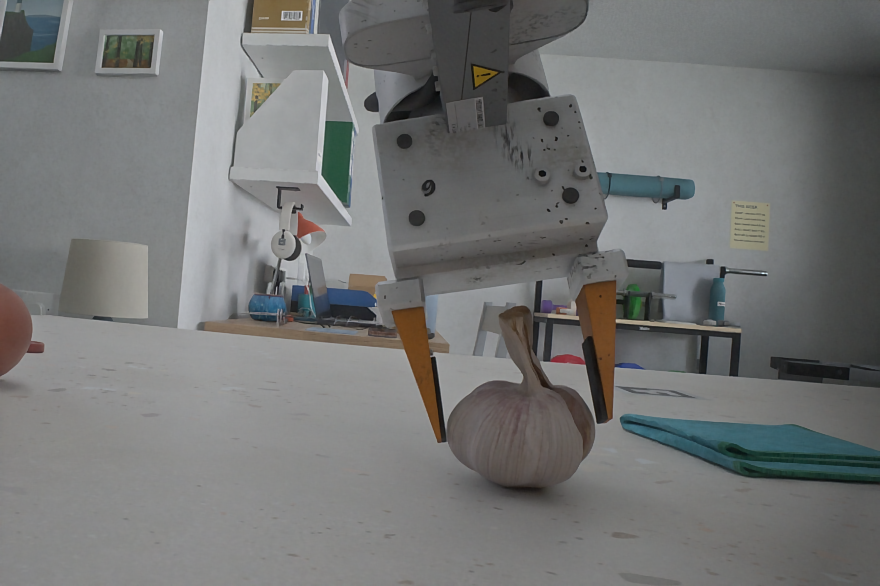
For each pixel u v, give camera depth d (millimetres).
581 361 3619
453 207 269
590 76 3826
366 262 4015
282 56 2263
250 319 2356
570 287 288
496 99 266
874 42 3110
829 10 2859
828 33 3085
